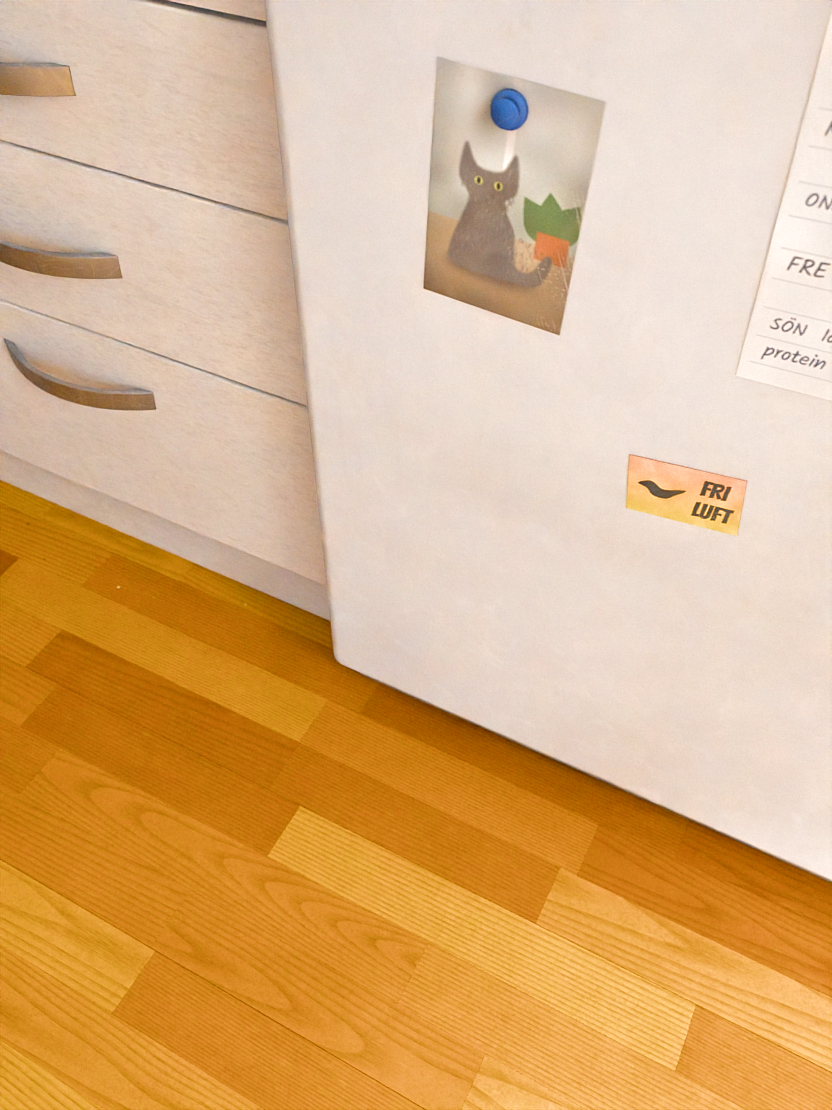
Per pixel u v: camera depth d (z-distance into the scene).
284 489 0.967
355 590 0.941
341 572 0.931
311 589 1.190
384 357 0.711
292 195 0.650
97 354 0.962
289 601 1.235
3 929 0.962
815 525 0.629
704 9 0.457
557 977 0.932
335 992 0.922
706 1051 0.889
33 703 1.140
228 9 0.632
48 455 1.148
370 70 0.560
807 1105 0.859
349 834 1.030
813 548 0.642
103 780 1.072
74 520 1.341
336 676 1.167
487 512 0.772
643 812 1.048
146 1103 0.859
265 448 0.935
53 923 0.966
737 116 0.483
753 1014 0.910
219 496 1.032
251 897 0.984
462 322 0.654
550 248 0.583
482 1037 0.896
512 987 0.926
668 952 0.949
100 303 0.905
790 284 0.527
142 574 1.275
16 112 0.788
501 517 0.768
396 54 0.546
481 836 1.029
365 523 0.860
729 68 0.470
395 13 0.530
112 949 0.949
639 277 0.568
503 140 0.550
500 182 0.569
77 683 1.159
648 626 0.773
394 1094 0.864
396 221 0.623
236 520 1.048
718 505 0.655
